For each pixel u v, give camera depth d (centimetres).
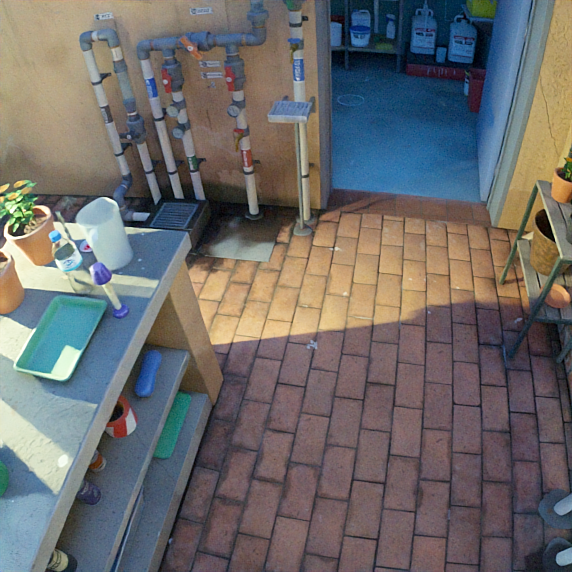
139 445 124.9
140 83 218.4
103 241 127.5
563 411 159.5
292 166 239.7
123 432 125.4
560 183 147.7
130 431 127.4
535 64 167.2
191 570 132.8
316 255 231.5
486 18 274.2
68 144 258.3
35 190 295.2
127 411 124.7
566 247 137.0
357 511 143.7
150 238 126.5
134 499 115.8
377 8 375.0
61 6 190.3
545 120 184.7
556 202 153.8
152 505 139.9
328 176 251.4
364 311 204.3
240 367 188.7
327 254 231.4
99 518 109.6
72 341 102.3
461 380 175.3
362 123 326.0
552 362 175.7
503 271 203.5
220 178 256.0
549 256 161.4
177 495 146.5
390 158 290.1
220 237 245.9
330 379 181.5
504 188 217.9
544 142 192.9
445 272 216.9
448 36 404.8
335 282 217.8
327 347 192.5
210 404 174.0
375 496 146.8
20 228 117.3
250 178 237.2
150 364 139.0
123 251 123.6
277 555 135.2
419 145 300.2
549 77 169.4
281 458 159.8
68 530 107.0
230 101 217.5
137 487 117.4
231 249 238.6
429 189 264.2
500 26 225.4
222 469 158.2
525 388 169.1
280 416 171.8
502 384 171.7
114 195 247.7
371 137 310.6
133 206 274.1
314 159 233.4
